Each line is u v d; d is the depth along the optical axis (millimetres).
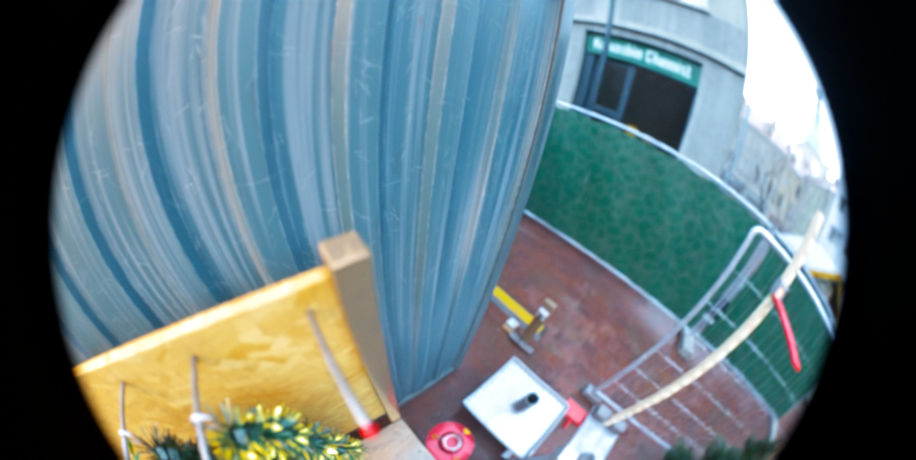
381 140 394
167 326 217
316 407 332
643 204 2208
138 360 63
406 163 466
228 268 303
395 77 345
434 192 541
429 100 415
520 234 3496
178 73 114
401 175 474
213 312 143
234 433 113
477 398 1366
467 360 1849
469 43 369
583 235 2976
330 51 254
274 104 246
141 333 152
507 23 400
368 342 302
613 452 1066
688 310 1864
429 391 1584
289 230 359
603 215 2646
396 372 1036
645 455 937
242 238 305
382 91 339
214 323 138
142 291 162
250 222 292
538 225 3781
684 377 777
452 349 1416
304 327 223
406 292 715
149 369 75
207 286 269
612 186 2437
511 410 1298
